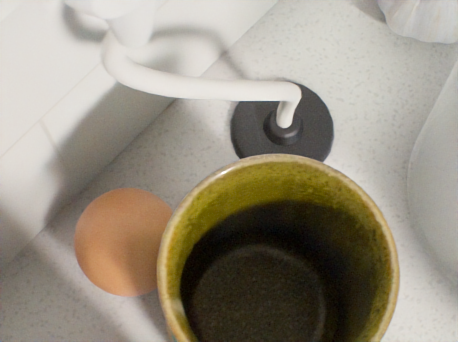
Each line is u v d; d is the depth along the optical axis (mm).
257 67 404
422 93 404
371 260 279
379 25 413
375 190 390
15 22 227
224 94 278
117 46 220
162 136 394
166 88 257
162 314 372
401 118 400
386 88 404
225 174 272
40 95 275
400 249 384
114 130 361
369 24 412
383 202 389
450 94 404
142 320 371
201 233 311
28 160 307
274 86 301
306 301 369
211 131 395
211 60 398
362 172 392
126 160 390
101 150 366
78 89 297
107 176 388
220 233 350
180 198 386
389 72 406
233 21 381
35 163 315
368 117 400
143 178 388
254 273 371
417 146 397
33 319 370
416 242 385
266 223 353
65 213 383
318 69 405
